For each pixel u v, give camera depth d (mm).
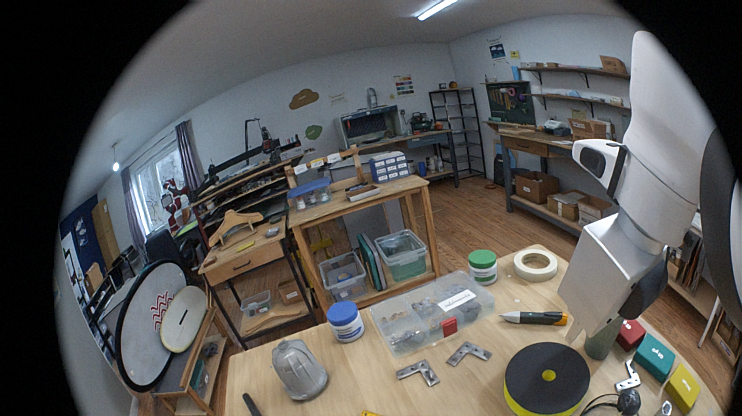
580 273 216
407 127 4036
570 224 2250
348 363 572
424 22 2275
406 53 3400
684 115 65
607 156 168
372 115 3615
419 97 3844
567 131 2249
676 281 1303
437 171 4053
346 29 2125
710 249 60
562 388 388
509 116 3157
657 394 318
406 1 1534
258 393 530
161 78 1018
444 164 4515
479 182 4176
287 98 3236
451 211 3384
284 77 3046
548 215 2492
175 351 1398
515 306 615
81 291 1491
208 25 739
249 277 3010
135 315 1164
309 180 3949
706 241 64
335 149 3862
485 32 2585
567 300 245
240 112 3064
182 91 1712
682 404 253
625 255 173
